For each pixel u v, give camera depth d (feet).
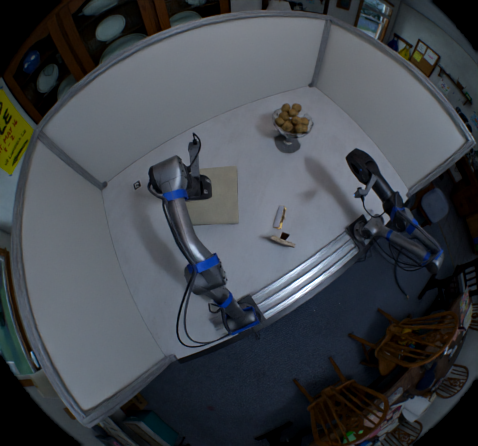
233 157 3.171
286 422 3.282
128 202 2.985
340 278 4.910
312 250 2.680
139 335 2.017
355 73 2.550
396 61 1.522
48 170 1.454
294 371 4.079
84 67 1.464
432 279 4.369
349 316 4.530
